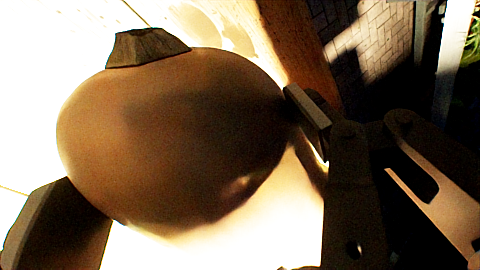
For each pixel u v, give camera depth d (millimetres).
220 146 59
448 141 51
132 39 64
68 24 130
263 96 74
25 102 130
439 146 50
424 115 3605
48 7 122
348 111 1891
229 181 62
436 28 2443
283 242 88
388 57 1981
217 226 66
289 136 83
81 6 130
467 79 1594
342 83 1657
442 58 1331
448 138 52
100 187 53
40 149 143
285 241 88
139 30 71
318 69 283
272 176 74
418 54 1722
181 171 55
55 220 54
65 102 57
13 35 118
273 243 84
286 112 85
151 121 52
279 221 82
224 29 185
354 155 51
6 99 125
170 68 60
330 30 1340
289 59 244
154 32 68
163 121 53
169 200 56
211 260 76
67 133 51
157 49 66
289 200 83
